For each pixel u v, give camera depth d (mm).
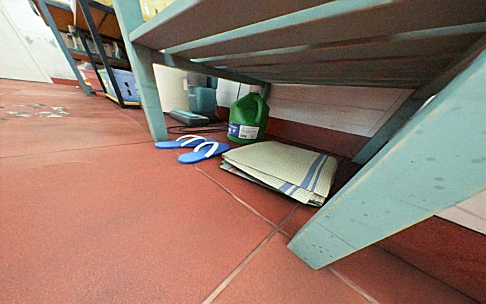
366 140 450
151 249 141
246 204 218
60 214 163
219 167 316
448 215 123
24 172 222
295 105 564
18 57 1792
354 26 125
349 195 91
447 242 131
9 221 149
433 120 57
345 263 152
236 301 113
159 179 248
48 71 1986
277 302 115
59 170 237
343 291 128
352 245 103
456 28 117
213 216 188
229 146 456
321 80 388
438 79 163
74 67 1057
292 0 103
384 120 405
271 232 177
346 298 123
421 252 147
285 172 278
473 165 55
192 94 681
